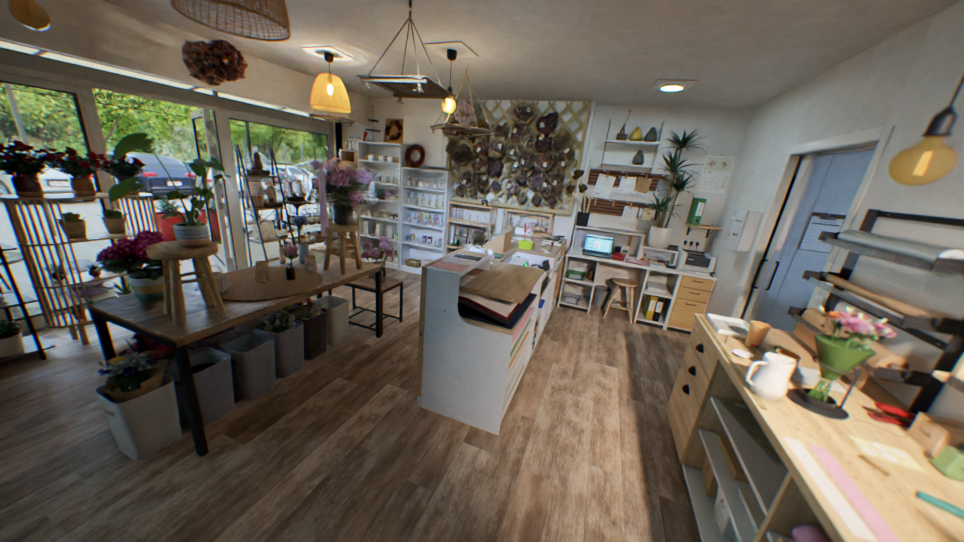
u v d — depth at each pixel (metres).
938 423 1.139
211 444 1.965
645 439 2.320
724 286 3.533
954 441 1.099
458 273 2.024
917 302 1.452
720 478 1.569
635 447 2.241
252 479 1.779
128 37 2.613
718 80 2.924
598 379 2.977
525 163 4.339
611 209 4.505
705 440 1.801
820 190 2.748
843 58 2.257
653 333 4.026
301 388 2.509
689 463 1.965
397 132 5.093
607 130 4.297
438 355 2.242
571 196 4.357
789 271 2.964
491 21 2.194
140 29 2.667
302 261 2.951
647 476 2.024
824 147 2.313
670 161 3.881
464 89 4.100
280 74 3.801
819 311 1.846
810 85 2.669
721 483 1.542
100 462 1.794
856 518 0.873
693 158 4.042
